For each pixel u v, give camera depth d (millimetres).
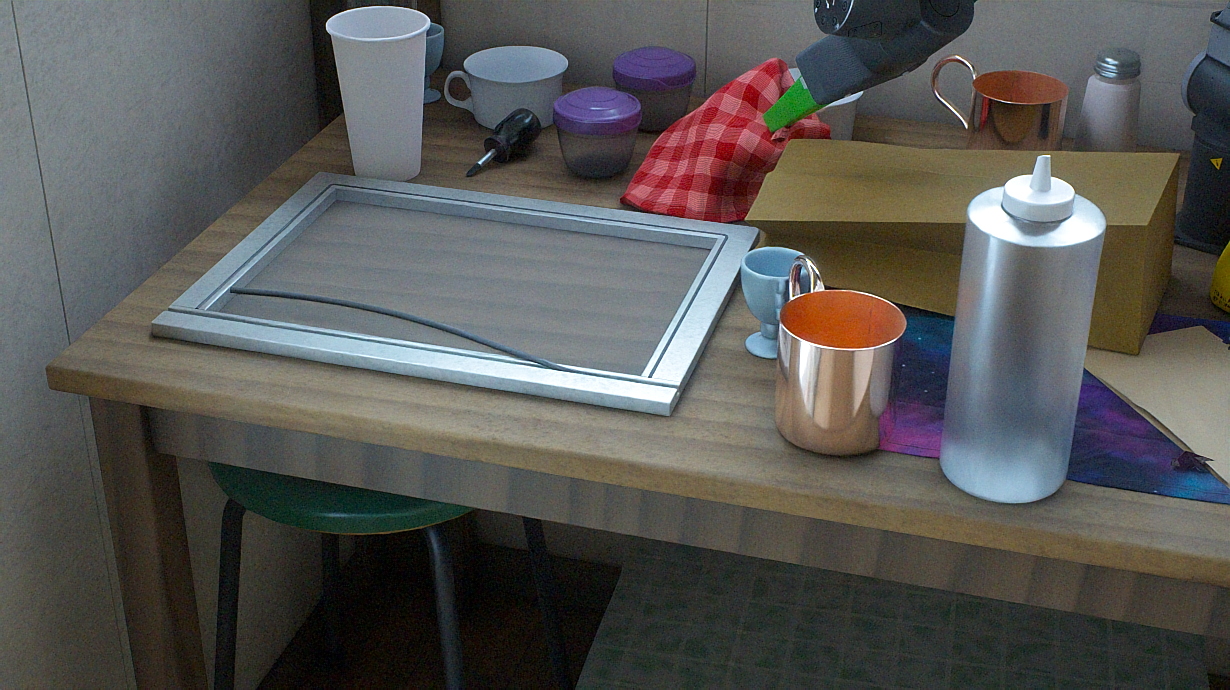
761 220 1357
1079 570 1117
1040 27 1618
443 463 1223
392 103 1496
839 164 1402
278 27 1695
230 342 1273
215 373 1243
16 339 1342
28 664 1425
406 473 1237
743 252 1396
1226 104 1374
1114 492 1118
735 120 1468
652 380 1216
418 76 1503
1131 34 1598
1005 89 1572
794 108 1417
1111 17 1596
